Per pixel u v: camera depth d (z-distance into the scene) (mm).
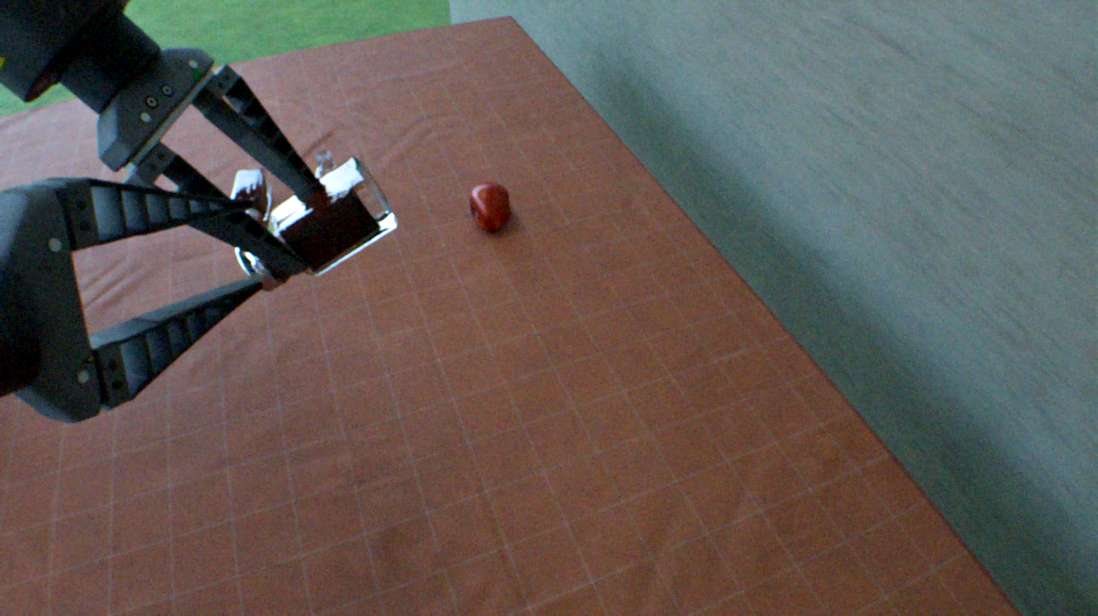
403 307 842
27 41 308
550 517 644
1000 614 574
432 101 1217
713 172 1229
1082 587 679
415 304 846
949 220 756
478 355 788
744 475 680
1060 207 617
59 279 254
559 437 709
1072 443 662
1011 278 693
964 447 815
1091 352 619
